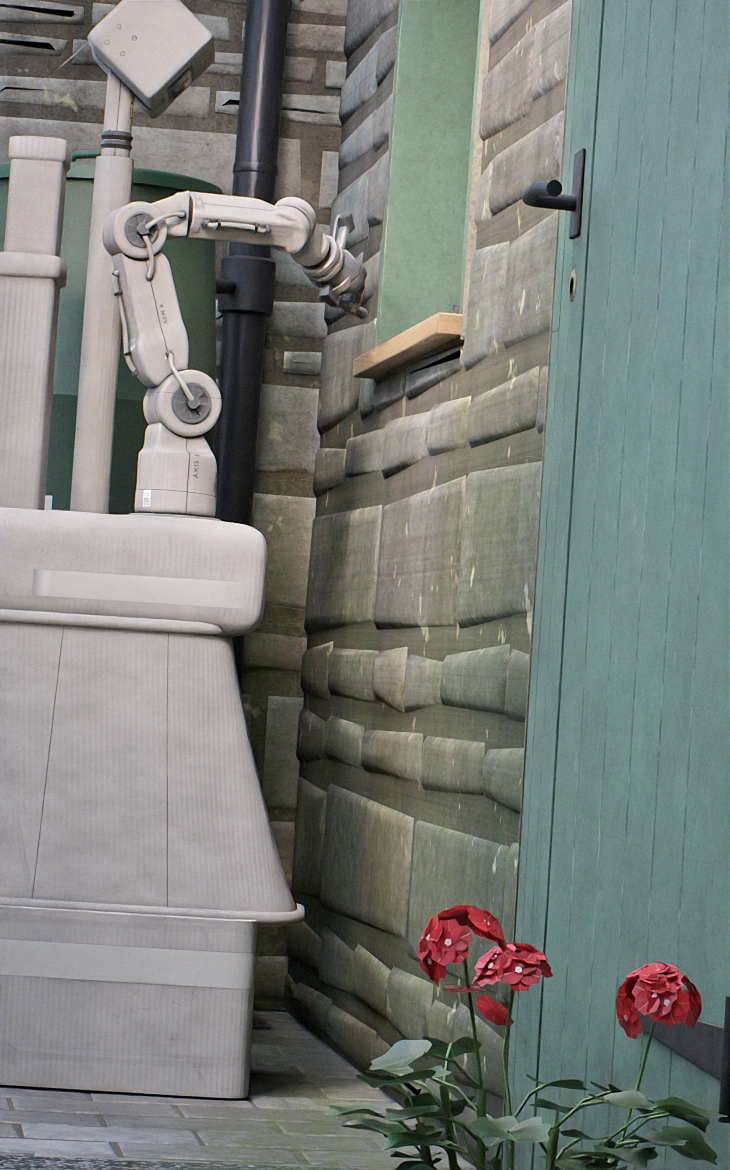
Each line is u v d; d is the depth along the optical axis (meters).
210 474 4.359
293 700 5.382
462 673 3.979
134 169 4.760
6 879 4.204
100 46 4.429
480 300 4.037
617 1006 2.141
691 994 2.147
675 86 3.128
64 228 4.740
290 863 5.371
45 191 4.316
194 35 4.445
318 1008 4.961
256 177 5.273
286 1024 5.176
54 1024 4.172
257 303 5.264
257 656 5.364
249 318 5.269
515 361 3.833
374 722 4.657
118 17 4.432
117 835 4.229
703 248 2.983
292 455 5.381
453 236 4.814
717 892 2.787
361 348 4.985
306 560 5.386
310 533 5.388
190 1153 3.716
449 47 4.814
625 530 3.207
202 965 4.198
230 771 4.278
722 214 2.925
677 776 2.951
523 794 3.585
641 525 3.145
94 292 4.489
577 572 3.403
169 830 4.240
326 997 4.936
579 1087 2.193
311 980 5.102
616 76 3.381
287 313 5.381
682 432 3.014
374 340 4.831
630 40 3.329
